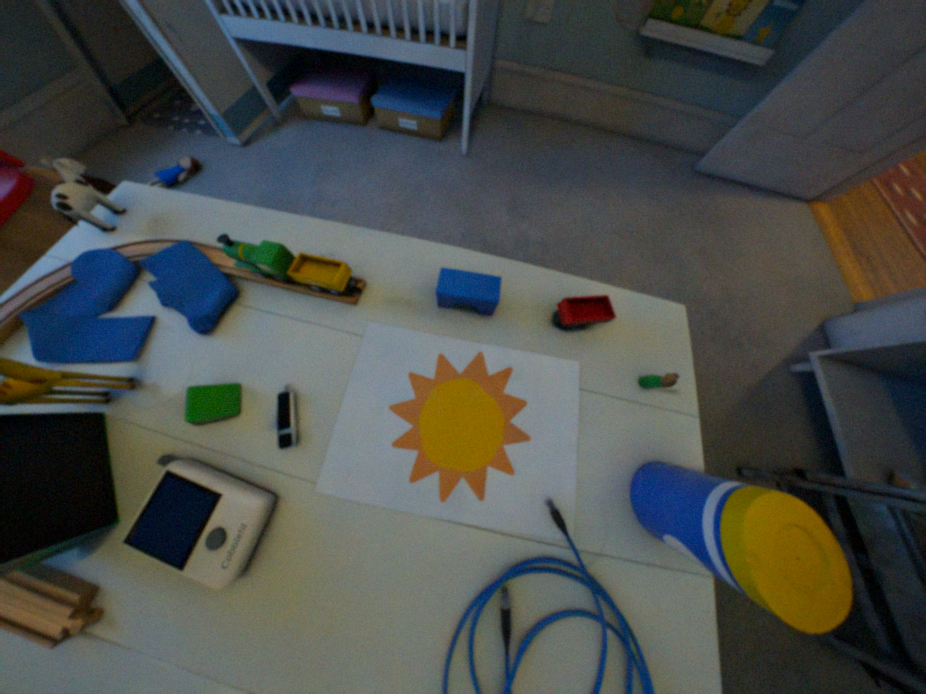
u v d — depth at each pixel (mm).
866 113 873
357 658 172
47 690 152
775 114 946
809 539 132
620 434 247
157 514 177
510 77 1211
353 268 299
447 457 229
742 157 1122
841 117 901
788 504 137
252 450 220
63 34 831
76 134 1003
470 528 210
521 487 223
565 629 186
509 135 1239
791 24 837
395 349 264
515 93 1273
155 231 304
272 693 162
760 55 886
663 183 1185
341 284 248
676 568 206
